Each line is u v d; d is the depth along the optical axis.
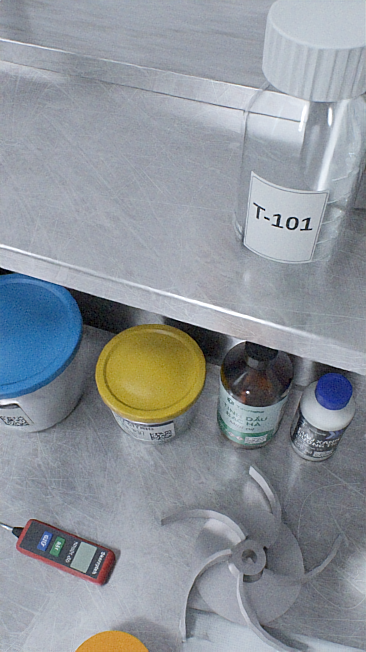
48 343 0.641
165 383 0.641
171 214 0.377
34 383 0.607
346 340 0.316
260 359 0.570
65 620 0.594
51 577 0.619
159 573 0.620
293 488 0.673
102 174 0.402
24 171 0.405
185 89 0.449
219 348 0.741
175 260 0.353
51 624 0.592
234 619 0.582
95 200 0.386
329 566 0.622
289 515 0.655
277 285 0.340
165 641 0.581
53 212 0.380
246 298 0.334
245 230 0.326
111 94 0.460
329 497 0.666
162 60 0.493
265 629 0.584
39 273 0.370
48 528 0.628
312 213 0.294
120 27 0.483
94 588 0.612
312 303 0.331
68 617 0.595
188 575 0.618
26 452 0.704
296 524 0.648
